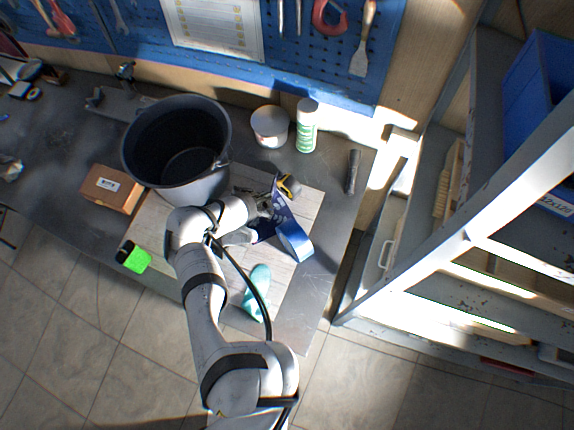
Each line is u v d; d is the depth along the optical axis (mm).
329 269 953
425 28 645
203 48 948
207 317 404
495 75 492
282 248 978
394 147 1014
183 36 924
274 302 916
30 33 1149
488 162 419
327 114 1060
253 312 896
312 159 1098
